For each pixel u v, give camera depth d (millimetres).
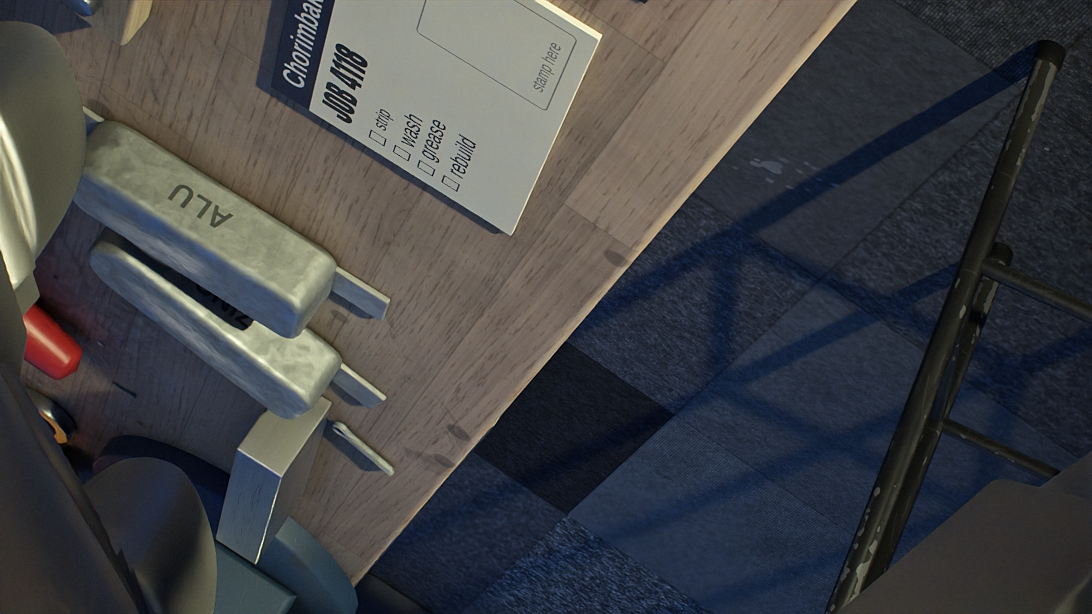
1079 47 2050
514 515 3599
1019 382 2545
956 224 2369
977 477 2761
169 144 960
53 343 1178
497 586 3886
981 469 2741
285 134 899
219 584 1267
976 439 2220
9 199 238
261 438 1077
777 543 3193
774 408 2886
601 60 745
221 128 924
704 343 2846
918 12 2130
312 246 959
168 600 263
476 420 1022
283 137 902
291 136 898
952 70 2172
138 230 968
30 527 147
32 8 926
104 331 1175
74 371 1191
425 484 1113
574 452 3297
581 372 3083
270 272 950
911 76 2212
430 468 1094
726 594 3422
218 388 1155
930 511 2890
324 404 1089
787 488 3043
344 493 1181
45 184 243
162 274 1010
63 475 160
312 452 1133
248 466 1082
